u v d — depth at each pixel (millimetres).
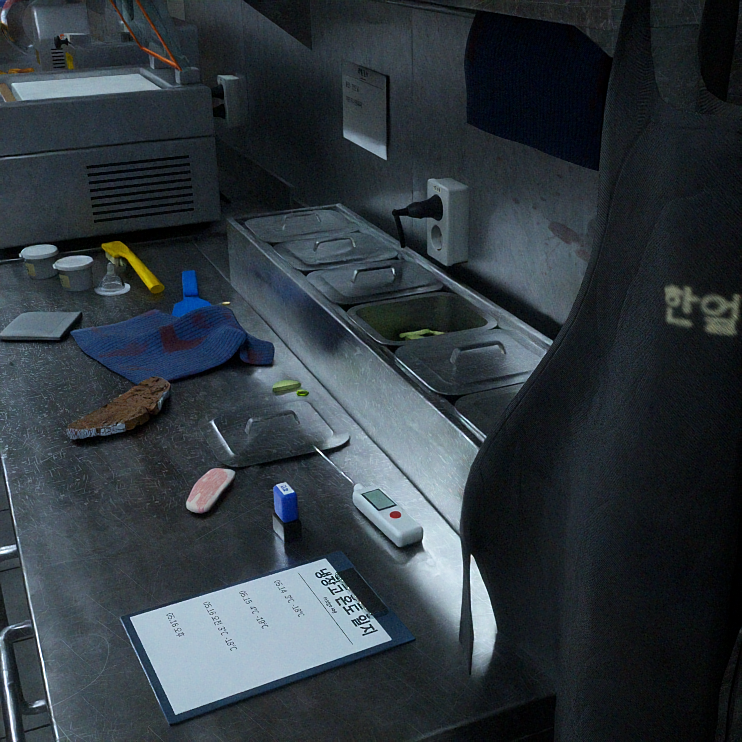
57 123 2027
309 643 968
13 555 1349
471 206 1509
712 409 651
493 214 1451
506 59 1205
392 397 1255
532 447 832
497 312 1418
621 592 739
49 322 1724
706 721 749
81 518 1184
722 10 645
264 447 1314
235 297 1848
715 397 648
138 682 930
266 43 2265
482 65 1256
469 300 1476
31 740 2048
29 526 1171
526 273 1396
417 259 1635
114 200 2126
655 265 659
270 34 2228
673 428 670
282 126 2264
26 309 1812
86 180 2089
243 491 1232
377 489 1190
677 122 615
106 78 2363
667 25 730
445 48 1496
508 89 1211
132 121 2081
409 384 1203
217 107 2547
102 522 1175
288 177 2289
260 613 1011
